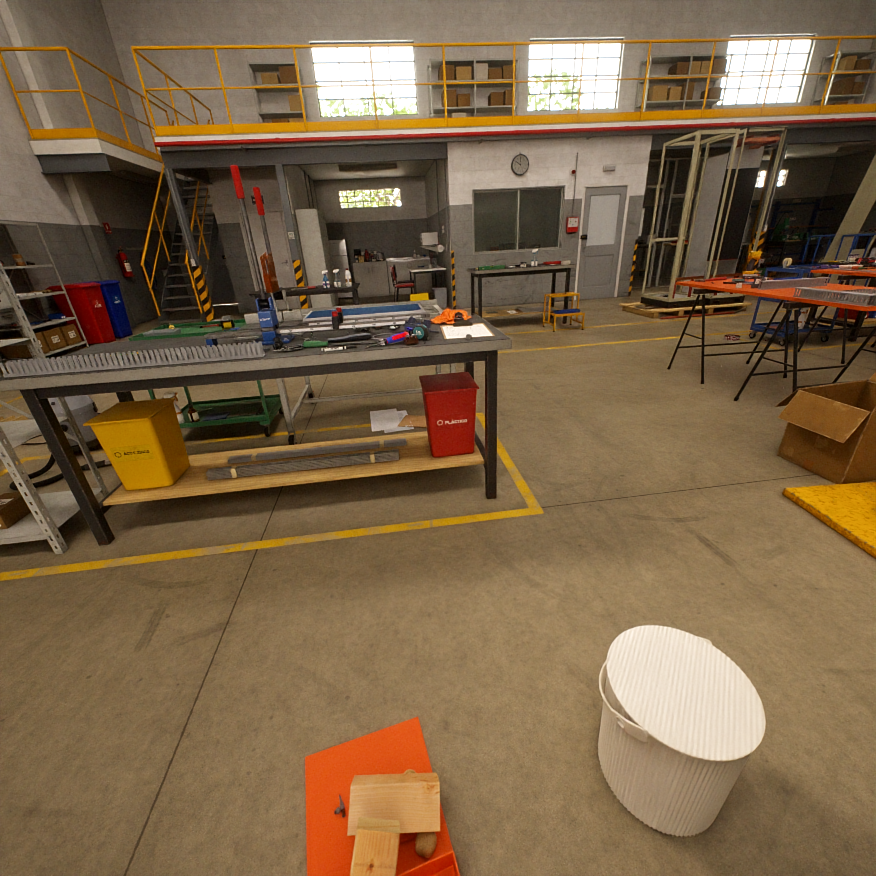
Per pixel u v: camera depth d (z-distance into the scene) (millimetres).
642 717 871
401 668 1361
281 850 966
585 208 8025
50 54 7233
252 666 1397
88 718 1269
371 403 3671
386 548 1904
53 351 6014
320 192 10726
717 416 3030
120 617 1620
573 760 1098
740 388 3218
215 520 2177
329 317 3026
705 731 843
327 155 7181
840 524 1830
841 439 2051
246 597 1679
